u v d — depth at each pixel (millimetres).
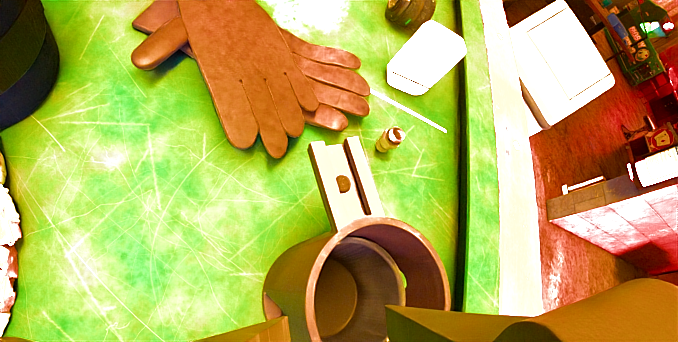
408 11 392
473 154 352
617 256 2312
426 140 377
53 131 183
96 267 173
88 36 217
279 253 243
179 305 193
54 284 154
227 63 252
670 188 1230
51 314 147
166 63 248
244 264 227
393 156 340
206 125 249
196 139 241
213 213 228
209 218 225
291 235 254
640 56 5682
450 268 325
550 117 889
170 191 217
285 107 266
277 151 248
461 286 293
